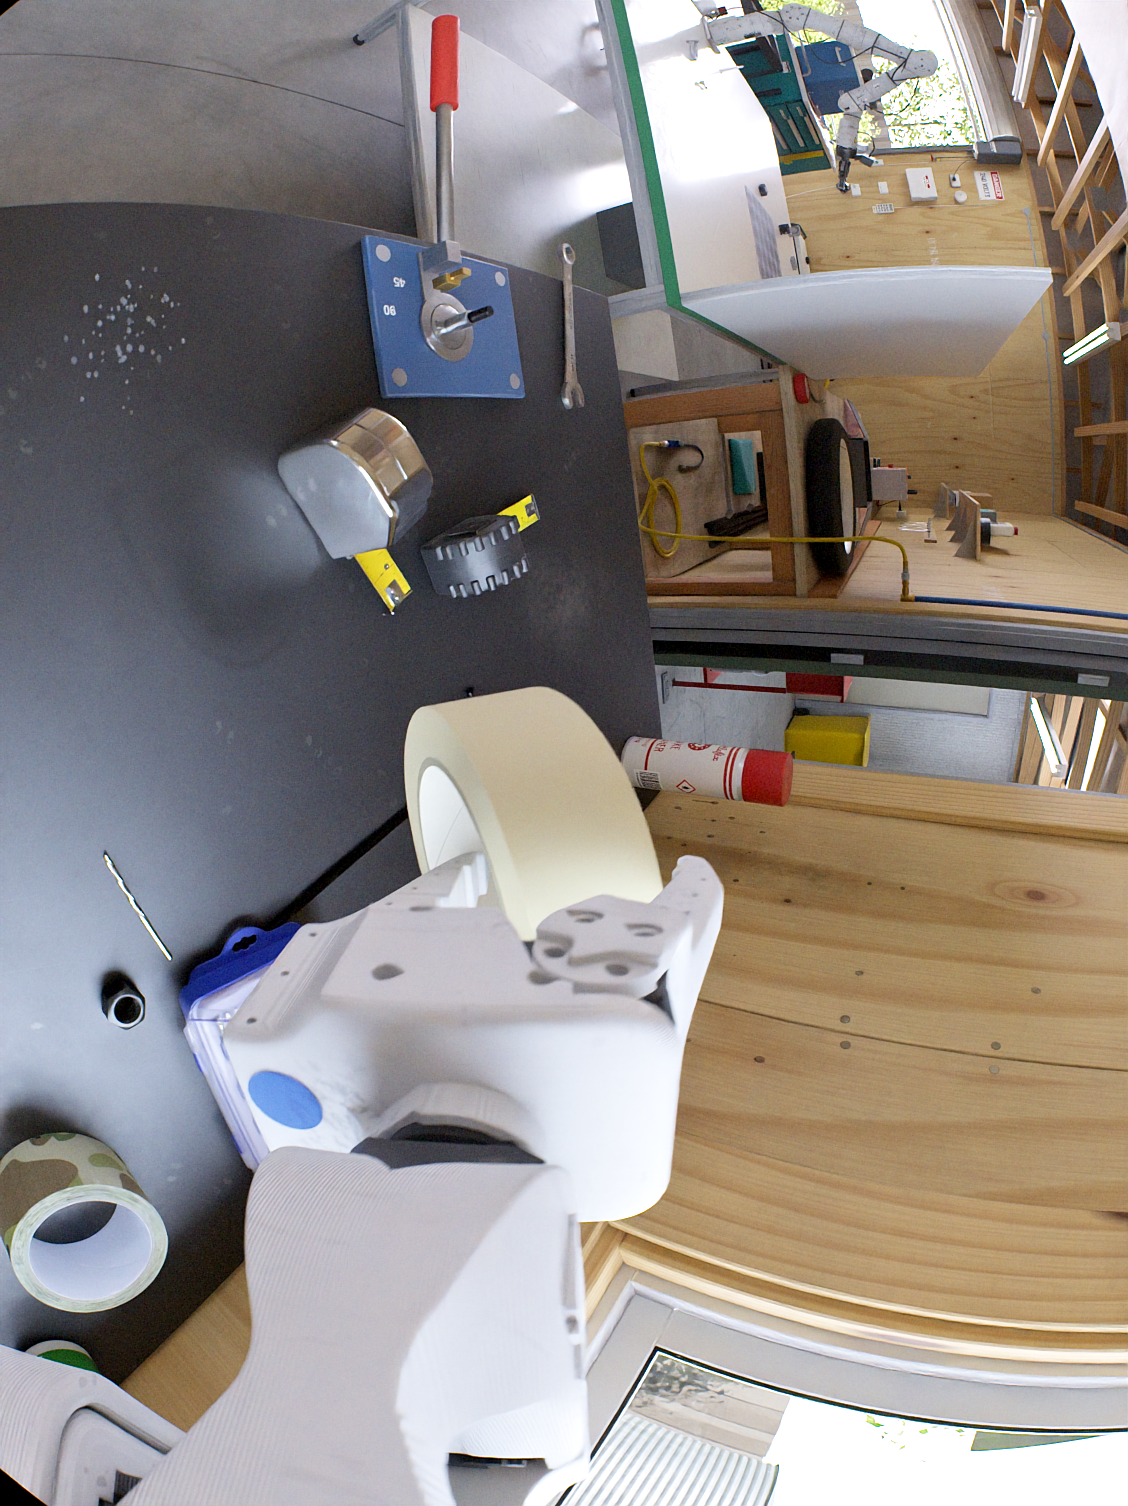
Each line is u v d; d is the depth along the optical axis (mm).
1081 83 1970
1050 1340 185
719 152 1127
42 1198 150
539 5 1375
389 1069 68
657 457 2203
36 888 209
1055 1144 315
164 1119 262
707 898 131
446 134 301
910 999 488
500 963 77
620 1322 318
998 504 4346
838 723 5702
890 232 3645
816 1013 499
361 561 376
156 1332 209
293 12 660
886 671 1676
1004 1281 227
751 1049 477
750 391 1659
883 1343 247
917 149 3073
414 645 443
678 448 2370
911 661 1747
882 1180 338
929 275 752
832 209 3755
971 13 1885
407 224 1275
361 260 326
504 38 1303
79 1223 192
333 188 1035
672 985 100
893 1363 237
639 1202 76
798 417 1662
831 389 4612
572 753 158
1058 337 3405
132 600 249
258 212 245
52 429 188
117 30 355
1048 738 3637
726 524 2877
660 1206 341
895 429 4512
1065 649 1365
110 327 197
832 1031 477
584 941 84
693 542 2590
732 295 931
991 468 4240
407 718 445
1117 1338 162
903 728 5698
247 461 296
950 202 3248
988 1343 201
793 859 713
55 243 149
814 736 5653
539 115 1310
